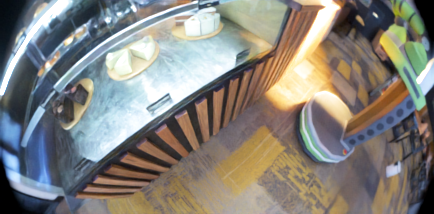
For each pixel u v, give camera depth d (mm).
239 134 1086
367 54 2377
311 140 880
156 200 806
